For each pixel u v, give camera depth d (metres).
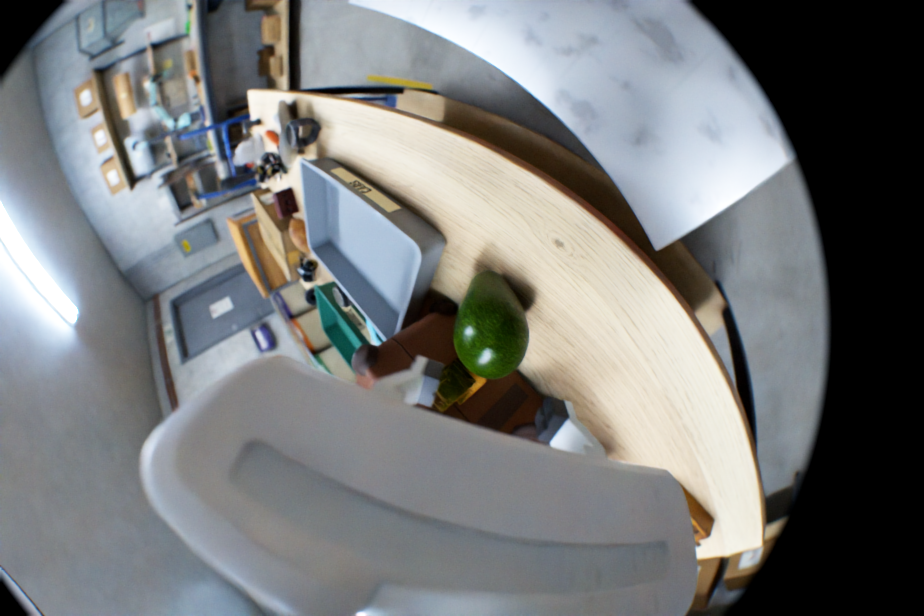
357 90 0.717
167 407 2.021
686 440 0.105
